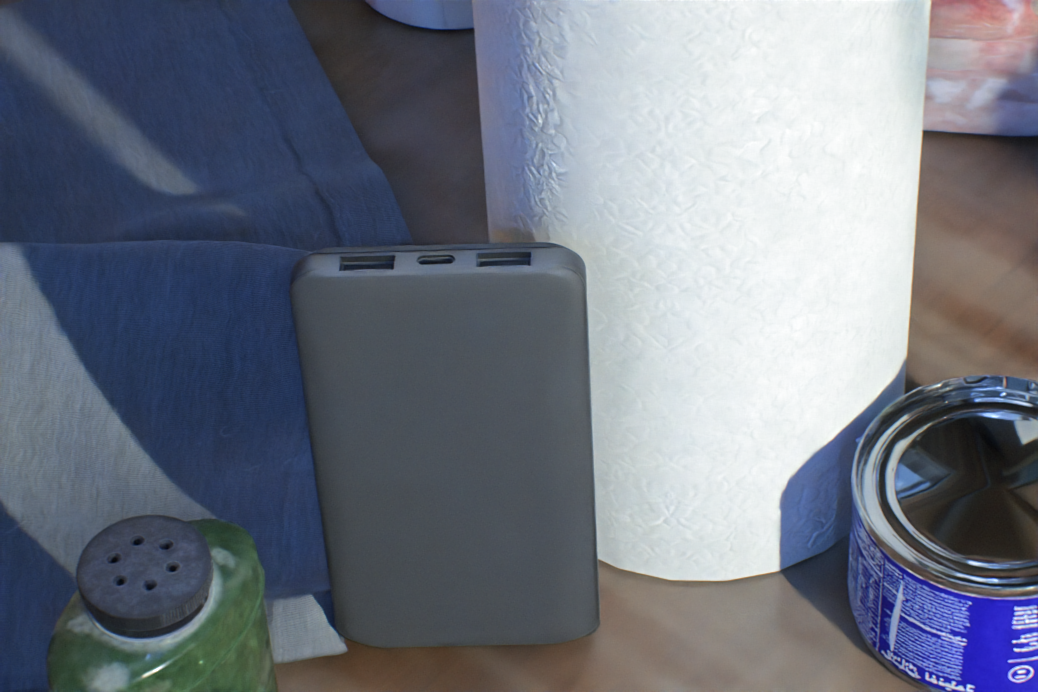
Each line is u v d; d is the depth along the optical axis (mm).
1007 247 897
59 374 845
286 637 788
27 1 997
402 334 705
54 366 844
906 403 786
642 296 733
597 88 690
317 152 935
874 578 763
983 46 907
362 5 996
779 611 799
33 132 948
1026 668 759
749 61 677
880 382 787
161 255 843
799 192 710
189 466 838
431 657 793
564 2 678
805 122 695
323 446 735
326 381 717
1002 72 916
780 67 680
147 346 848
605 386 762
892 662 776
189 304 846
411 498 747
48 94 961
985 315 877
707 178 702
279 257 845
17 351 840
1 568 814
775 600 802
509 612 778
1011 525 755
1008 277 888
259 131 943
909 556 749
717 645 792
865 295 753
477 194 926
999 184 918
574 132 705
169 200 921
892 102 714
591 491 748
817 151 704
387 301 697
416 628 783
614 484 787
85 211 918
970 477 767
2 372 836
